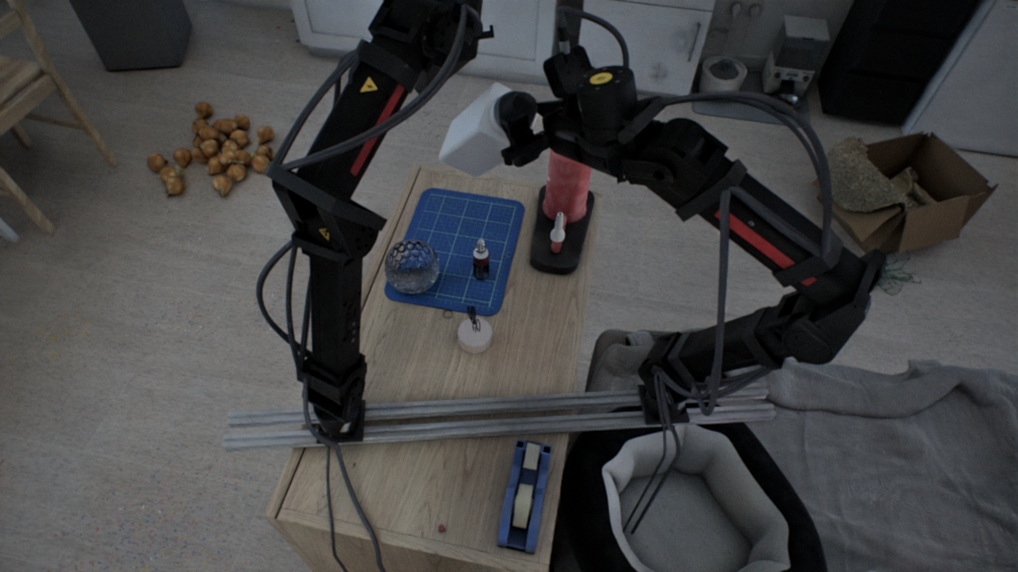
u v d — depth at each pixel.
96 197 2.514
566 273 1.201
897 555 1.293
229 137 2.746
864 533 1.316
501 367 1.085
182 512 1.773
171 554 1.705
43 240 2.374
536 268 1.219
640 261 2.355
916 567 1.285
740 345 0.783
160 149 2.692
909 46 2.534
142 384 2.014
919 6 2.411
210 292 2.239
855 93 2.733
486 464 0.980
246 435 0.981
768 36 2.980
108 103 2.876
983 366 2.101
